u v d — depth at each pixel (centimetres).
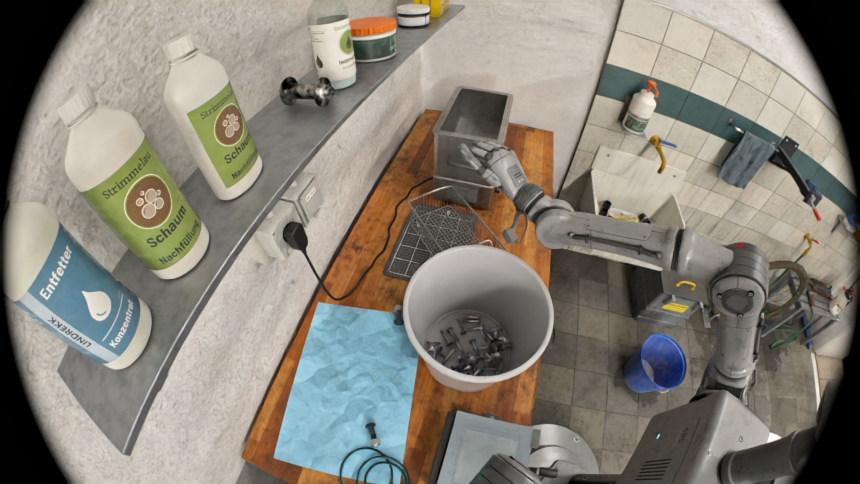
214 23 32.2
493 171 57.4
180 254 25.5
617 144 131.0
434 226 99.2
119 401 18.9
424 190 109.7
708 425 35.7
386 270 89.4
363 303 83.5
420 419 65.9
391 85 105.4
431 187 110.6
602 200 156.3
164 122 32.9
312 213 63.6
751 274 29.6
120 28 18.8
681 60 90.1
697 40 80.8
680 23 79.2
